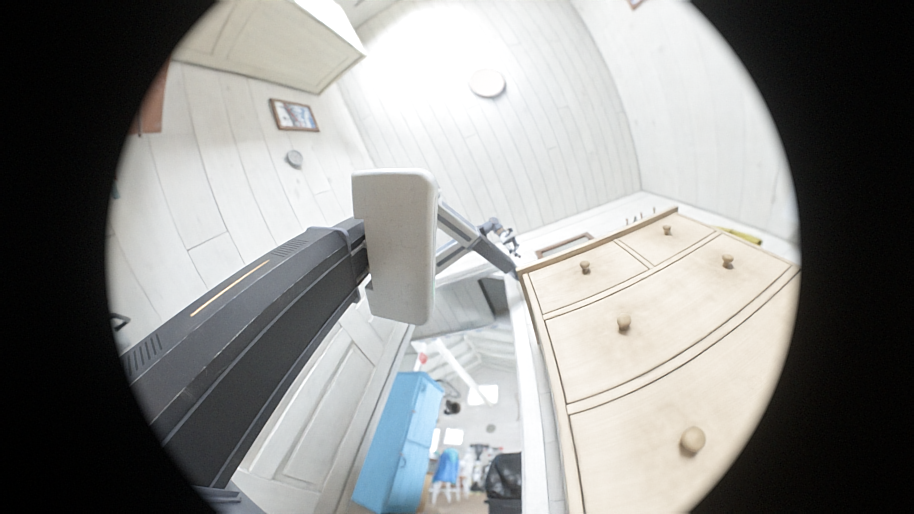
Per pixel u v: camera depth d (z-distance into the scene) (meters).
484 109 1.390
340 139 1.295
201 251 0.305
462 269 1.754
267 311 0.235
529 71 1.128
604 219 1.359
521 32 0.915
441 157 1.653
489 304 2.141
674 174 0.843
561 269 0.520
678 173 0.793
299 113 0.843
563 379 0.254
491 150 1.564
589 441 0.140
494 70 1.140
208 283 0.316
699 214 0.653
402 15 0.899
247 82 0.418
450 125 1.501
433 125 1.516
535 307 0.448
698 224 0.280
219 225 0.387
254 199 0.562
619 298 0.320
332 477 0.337
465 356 6.380
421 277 0.635
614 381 0.194
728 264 0.145
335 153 1.211
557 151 1.457
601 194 1.543
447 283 1.795
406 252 0.600
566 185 1.587
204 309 0.137
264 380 0.198
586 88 1.080
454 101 1.384
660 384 0.136
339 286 0.483
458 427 4.558
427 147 1.622
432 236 0.581
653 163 1.051
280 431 0.291
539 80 1.156
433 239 0.598
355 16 0.793
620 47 0.602
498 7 0.788
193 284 0.259
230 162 0.426
